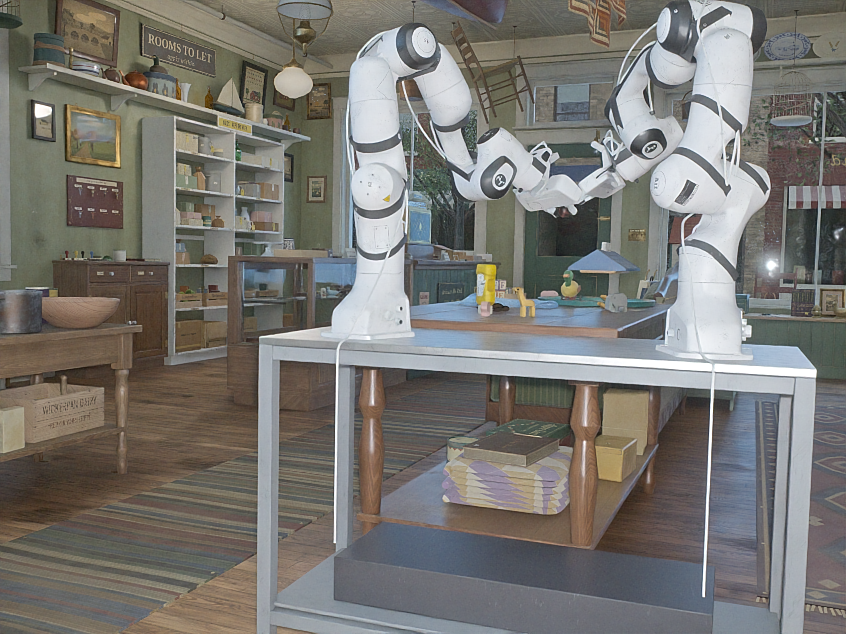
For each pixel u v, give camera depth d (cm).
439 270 681.5
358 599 185.6
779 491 184.7
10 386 568.2
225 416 480.9
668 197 163.1
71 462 367.6
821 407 553.2
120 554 254.8
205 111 731.0
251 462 372.5
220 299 772.5
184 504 307.4
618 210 805.7
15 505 303.4
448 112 202.7
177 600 222.8
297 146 928.3
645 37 783.8
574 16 743.9
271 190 827.2
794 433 146.3
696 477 364.5
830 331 702.5
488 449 250.3
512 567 182.7
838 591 237.5
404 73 194.2
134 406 506.5
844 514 312.4
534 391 379.5
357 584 185.5
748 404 562.0
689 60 167.7
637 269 267.6
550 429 314.9
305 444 410.8
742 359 156.0
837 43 724.8
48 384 358.4
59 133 619.9
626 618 165.6
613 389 332.9
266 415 182.2
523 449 251.3
